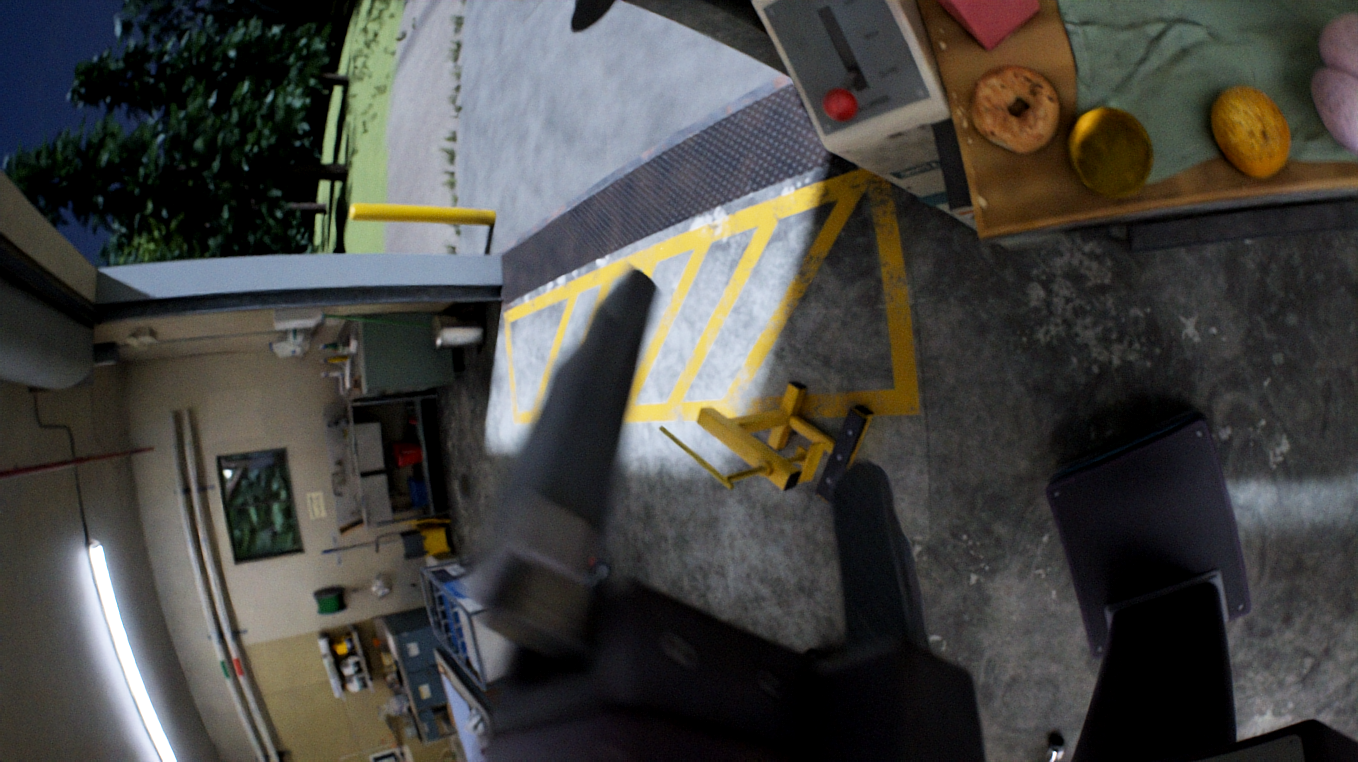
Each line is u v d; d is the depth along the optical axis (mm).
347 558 4738
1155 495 771
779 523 1856
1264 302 680
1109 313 993
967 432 1318
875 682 76
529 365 3229
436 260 3147
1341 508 527
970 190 439
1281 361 659
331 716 4341
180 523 3566
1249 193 238
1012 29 361
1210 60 231
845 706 78
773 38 501
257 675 3882
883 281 1467
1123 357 978
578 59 2570
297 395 4499
